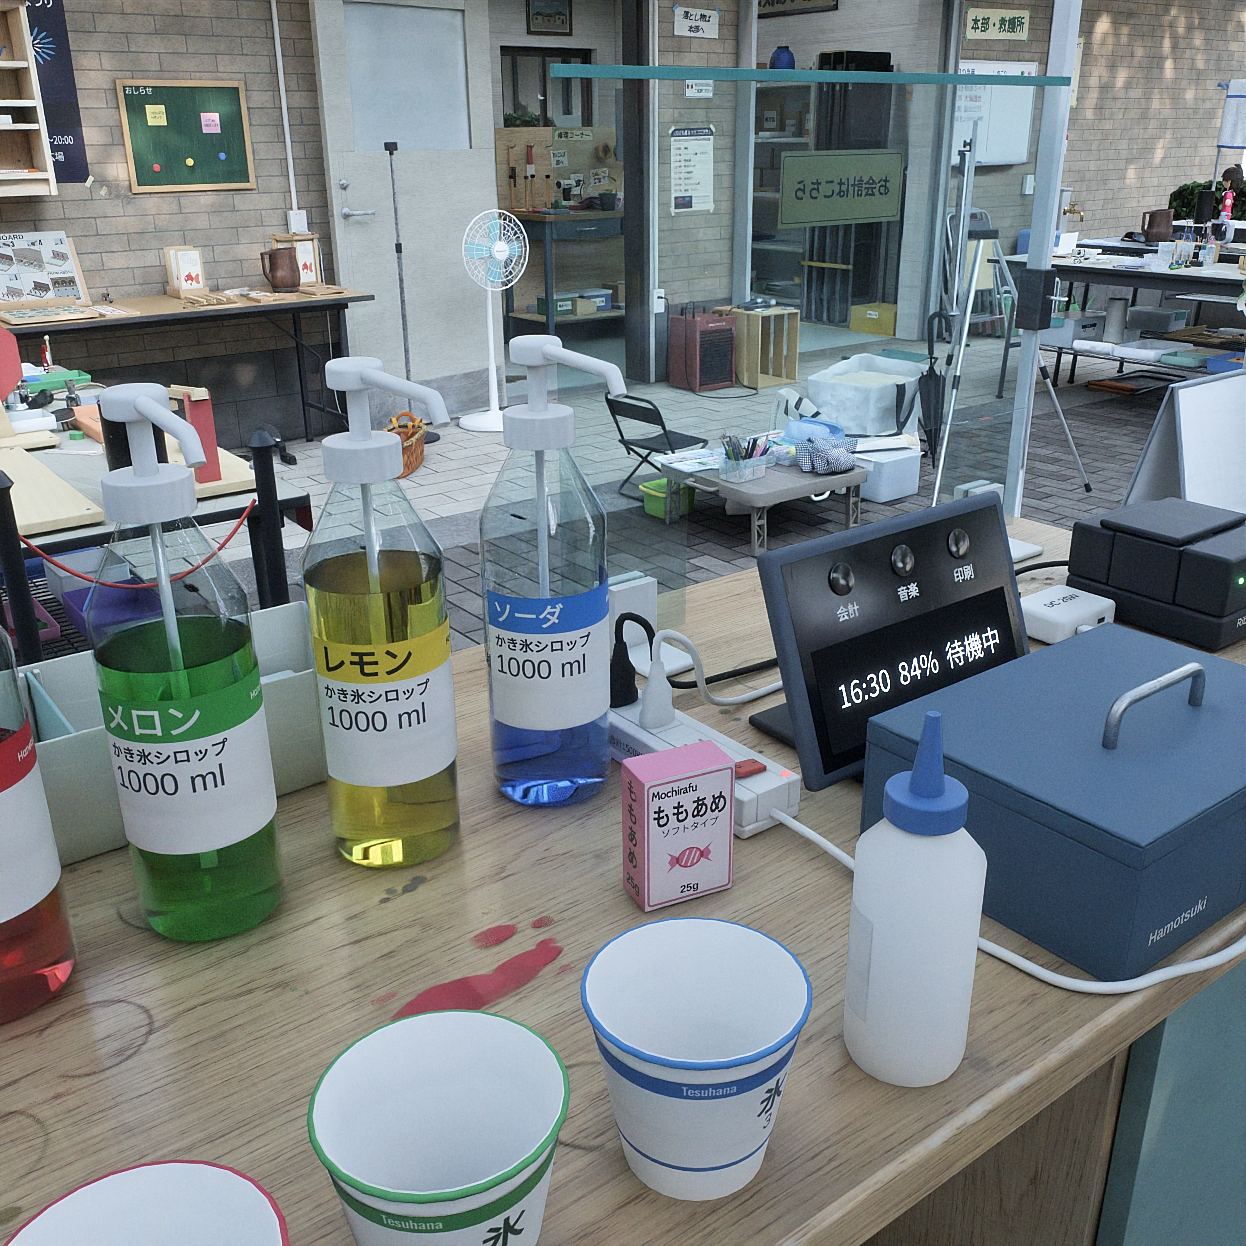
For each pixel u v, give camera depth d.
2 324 4.408
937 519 0.871
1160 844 0.611
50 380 3.211
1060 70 1.932
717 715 0.937
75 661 0.845
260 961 0.664
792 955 0.525
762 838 0.773
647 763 0.688
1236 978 0.772
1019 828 0.660
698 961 0.553
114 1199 0.419
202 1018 0.622
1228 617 1.029
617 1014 0.539
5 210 4.757
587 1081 0.577
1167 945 0.654
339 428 5.862
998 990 0.634
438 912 0.704
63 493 2.188
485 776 0.852
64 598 2.808
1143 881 0.612
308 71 5.291
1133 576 1.076
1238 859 0.678
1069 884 0.642
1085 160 8.695
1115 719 0.686
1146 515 1.099
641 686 0.987
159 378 5.290
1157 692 0.705
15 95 4.657
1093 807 0.634
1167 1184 0.807
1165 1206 0.818
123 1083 0.579
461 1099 0.501
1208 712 0.734
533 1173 0.433
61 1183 0.524
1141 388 6.470
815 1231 0.500
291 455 5.291
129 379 5.217
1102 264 5.837
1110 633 0.851
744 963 0.546
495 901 0.713
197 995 0.638
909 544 0.854
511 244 5.604
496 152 7.727
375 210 5.467
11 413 2.737
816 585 0.803
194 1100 0.569
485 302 6.057
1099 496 4.693
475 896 0.718
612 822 0.793
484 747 0.893
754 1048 0.548
